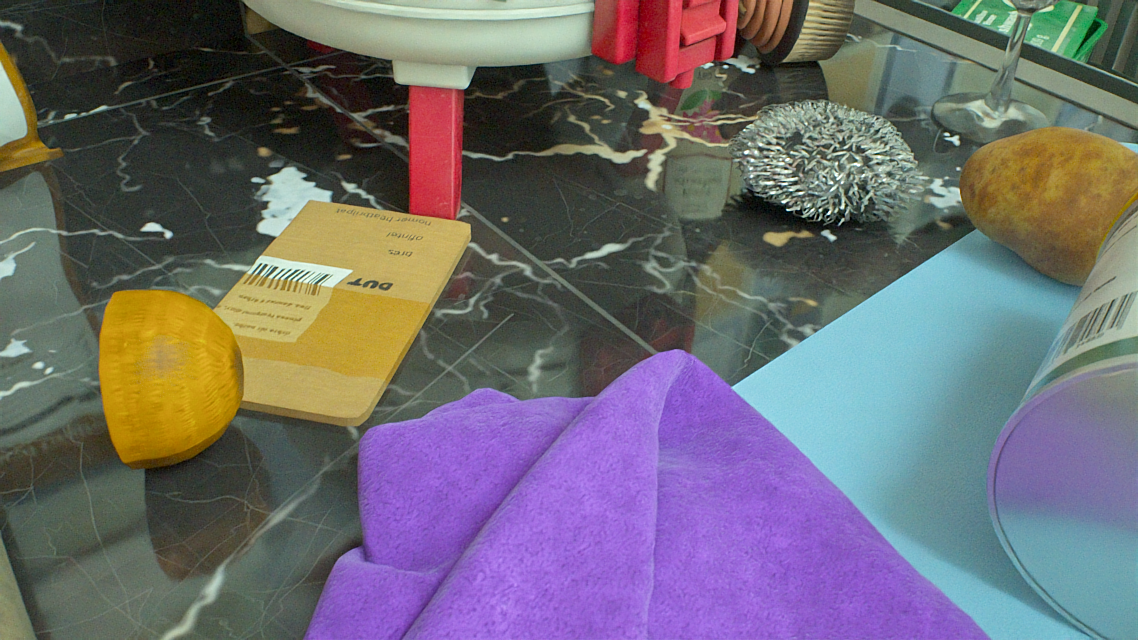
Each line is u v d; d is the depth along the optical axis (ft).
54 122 1.643
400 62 1.352
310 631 0.863
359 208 1.444
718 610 0.872
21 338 1.209
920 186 1.590
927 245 1.455
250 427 1.106
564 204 1.508
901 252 1.438
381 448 0.962
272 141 1.622
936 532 1.013
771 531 0.941
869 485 1.060
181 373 0.959
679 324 1.284
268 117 1.687
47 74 1.753
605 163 1.614
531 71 1.880
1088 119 1.806
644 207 1.511
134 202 1.460
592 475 0.884
